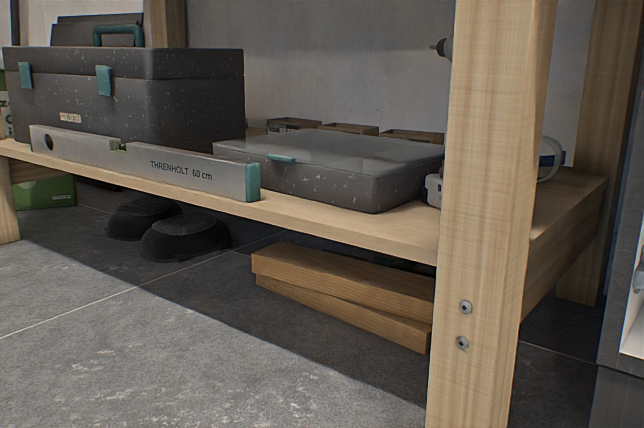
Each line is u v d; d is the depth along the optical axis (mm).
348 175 717
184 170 825
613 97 905
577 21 989
